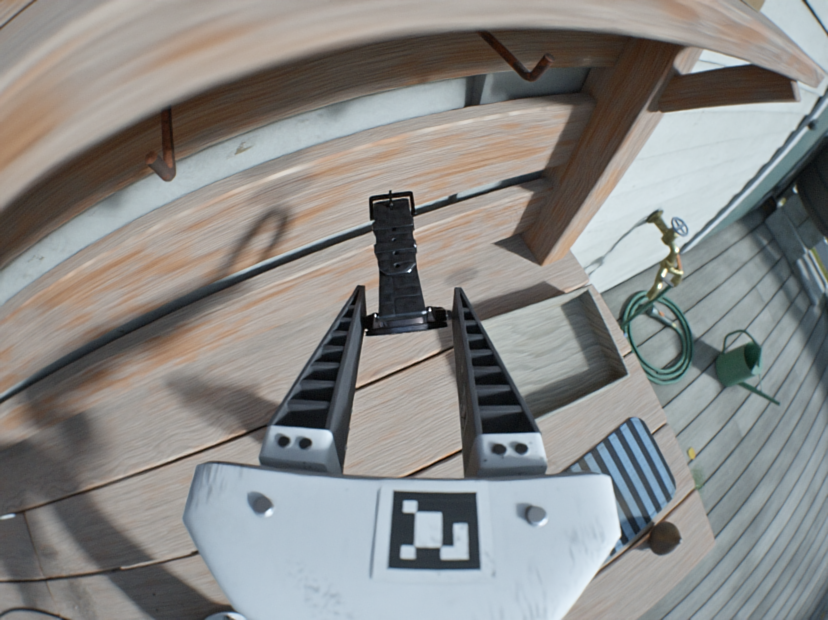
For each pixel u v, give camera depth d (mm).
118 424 382
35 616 224
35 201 133
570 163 364
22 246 147
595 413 428
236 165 249
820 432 1284
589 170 343
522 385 433
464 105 294
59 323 220
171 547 332
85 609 264
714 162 691
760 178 1056
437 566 74
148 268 236
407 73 198
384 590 69
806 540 1015
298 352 438
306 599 66
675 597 1006
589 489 89
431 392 429
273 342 441
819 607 752
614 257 1062
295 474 93
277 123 237
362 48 170
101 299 231
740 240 1768
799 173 1670
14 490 310
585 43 216
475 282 487
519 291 486
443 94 276
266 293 345
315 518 83
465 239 432
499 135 286
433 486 92
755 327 1530
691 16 55
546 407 424
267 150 252
